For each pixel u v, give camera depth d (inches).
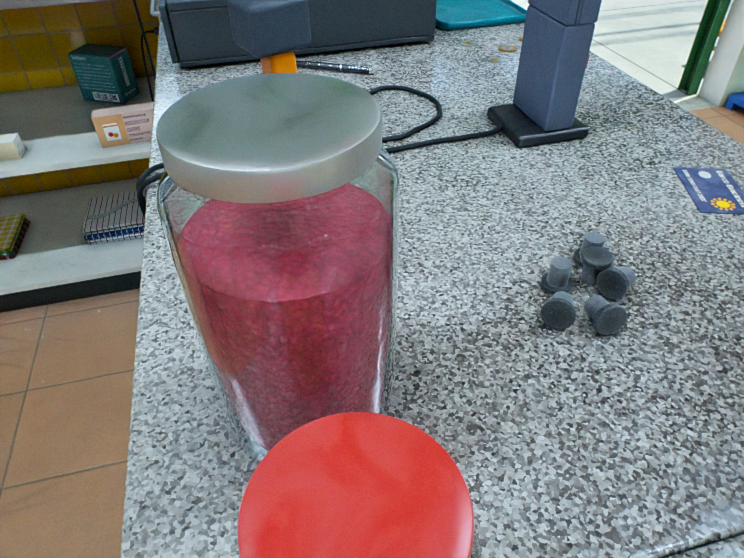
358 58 34.40
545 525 12.42
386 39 35.21
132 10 71.78
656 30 146.50
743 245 19.75
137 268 69.88
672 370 15.62
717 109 110.42
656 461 13.53
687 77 116.76
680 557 11.85
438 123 27.47
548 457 13.67
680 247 19.74
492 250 19.84
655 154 24.73
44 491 52.39
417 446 7.88
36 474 53.73
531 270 18.97
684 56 132.17
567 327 16.62
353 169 9.05
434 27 35.47
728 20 105.78
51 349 65.93
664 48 136.44
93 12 70.85
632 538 12.16
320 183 8.75
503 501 12.85
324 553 6.80
